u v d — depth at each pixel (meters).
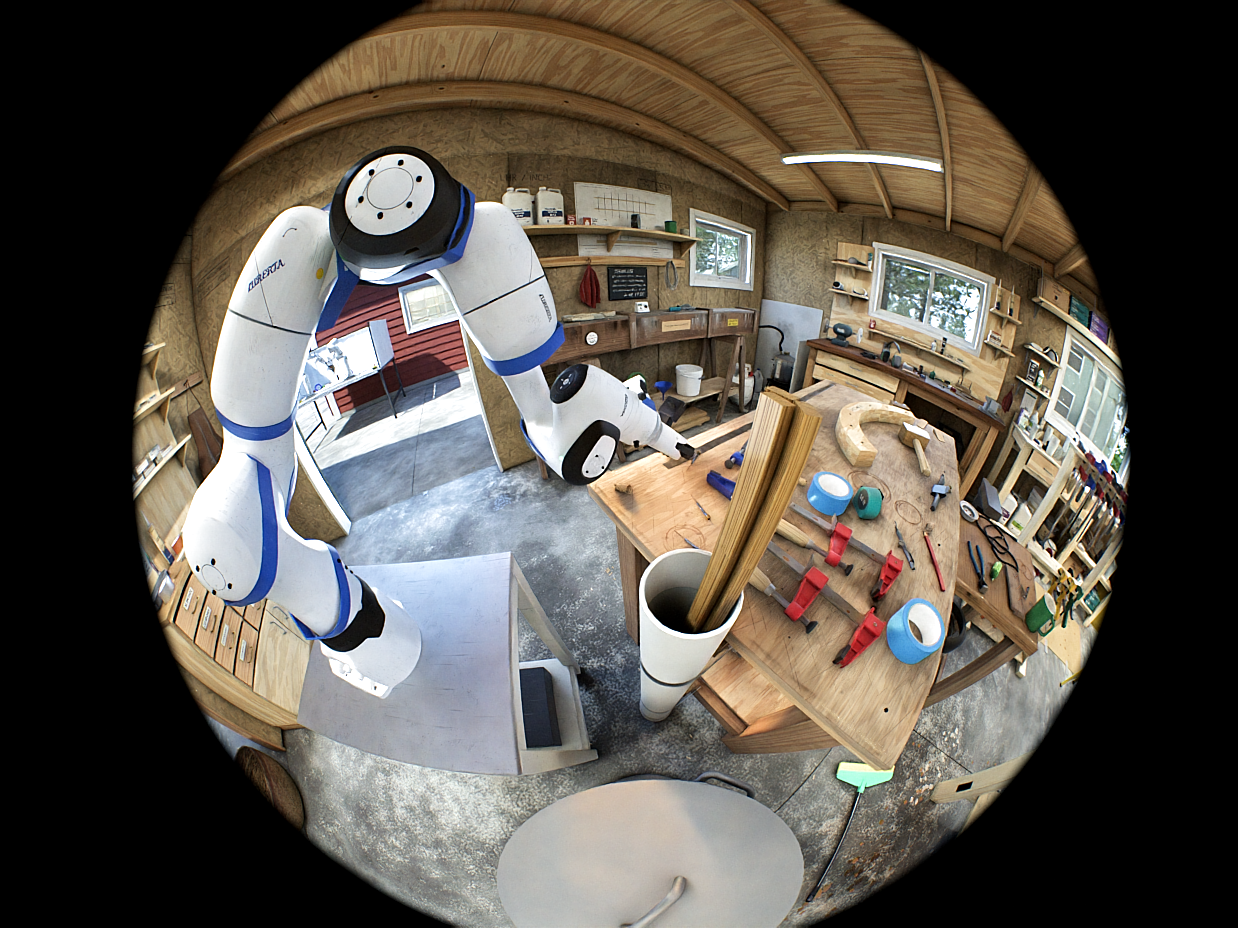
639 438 0.485
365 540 1.474
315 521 1.269
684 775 0.593
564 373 0.394
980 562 0.385
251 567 0.079
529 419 0.456
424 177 0.101
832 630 0.324
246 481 0.097
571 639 1.093
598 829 0.186
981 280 0.856
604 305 2.020
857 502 0.525
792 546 0.474
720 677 0.725
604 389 0.388
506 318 0.248
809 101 0.535
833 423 0.891
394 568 0.437
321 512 1.293
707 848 0.141
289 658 0.468
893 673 0.231
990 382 1.124
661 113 1.011
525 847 0.139
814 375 2.341
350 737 0.145
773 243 2.538
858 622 0.309
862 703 0.215
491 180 1.107
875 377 1.826
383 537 1.519
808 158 0.997
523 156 1.104
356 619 0.217
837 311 2.305
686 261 2.213
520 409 0.440
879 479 0.612
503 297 0.234
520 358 0.297
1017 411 0.915
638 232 1.687
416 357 4.299
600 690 0.901
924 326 1.600
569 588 1.320
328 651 0.200
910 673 0.218
